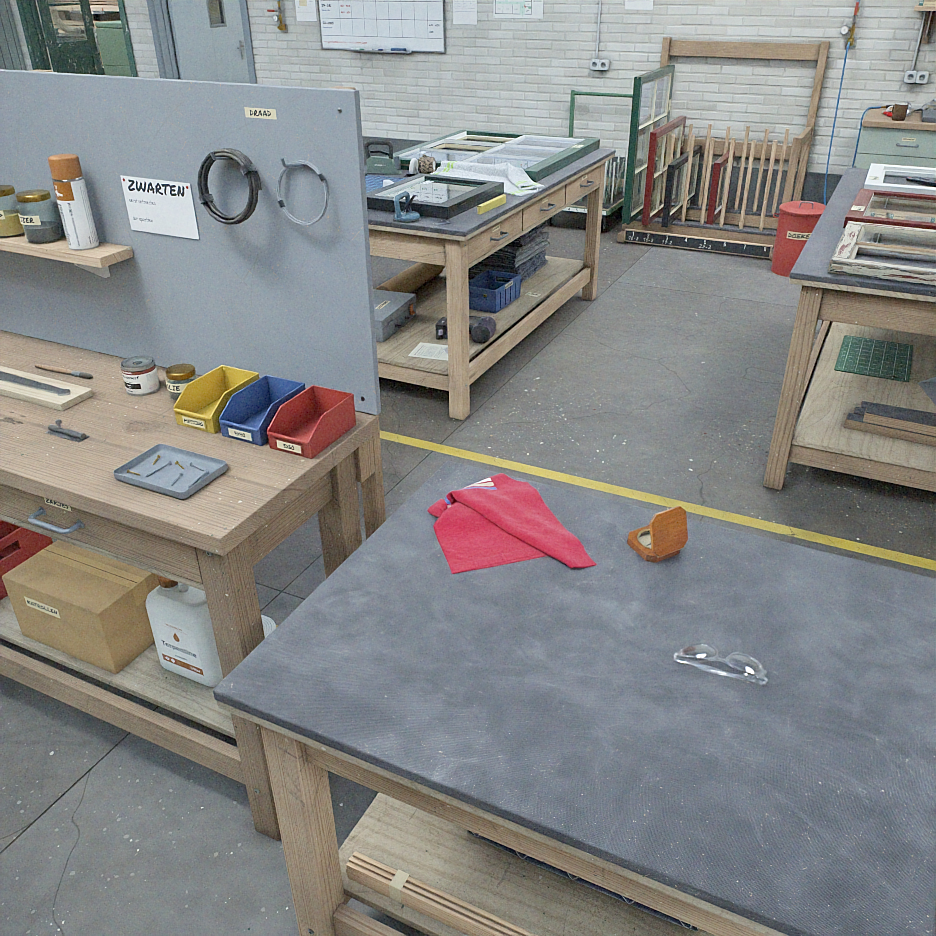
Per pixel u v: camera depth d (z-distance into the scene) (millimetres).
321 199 1685
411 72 7220
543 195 3985
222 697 1303
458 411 3806
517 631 1417
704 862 1051
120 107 1801
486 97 7035
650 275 5584
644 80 5654
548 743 1213
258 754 1841
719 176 5906
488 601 1485
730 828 1092
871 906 1000
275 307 1867
